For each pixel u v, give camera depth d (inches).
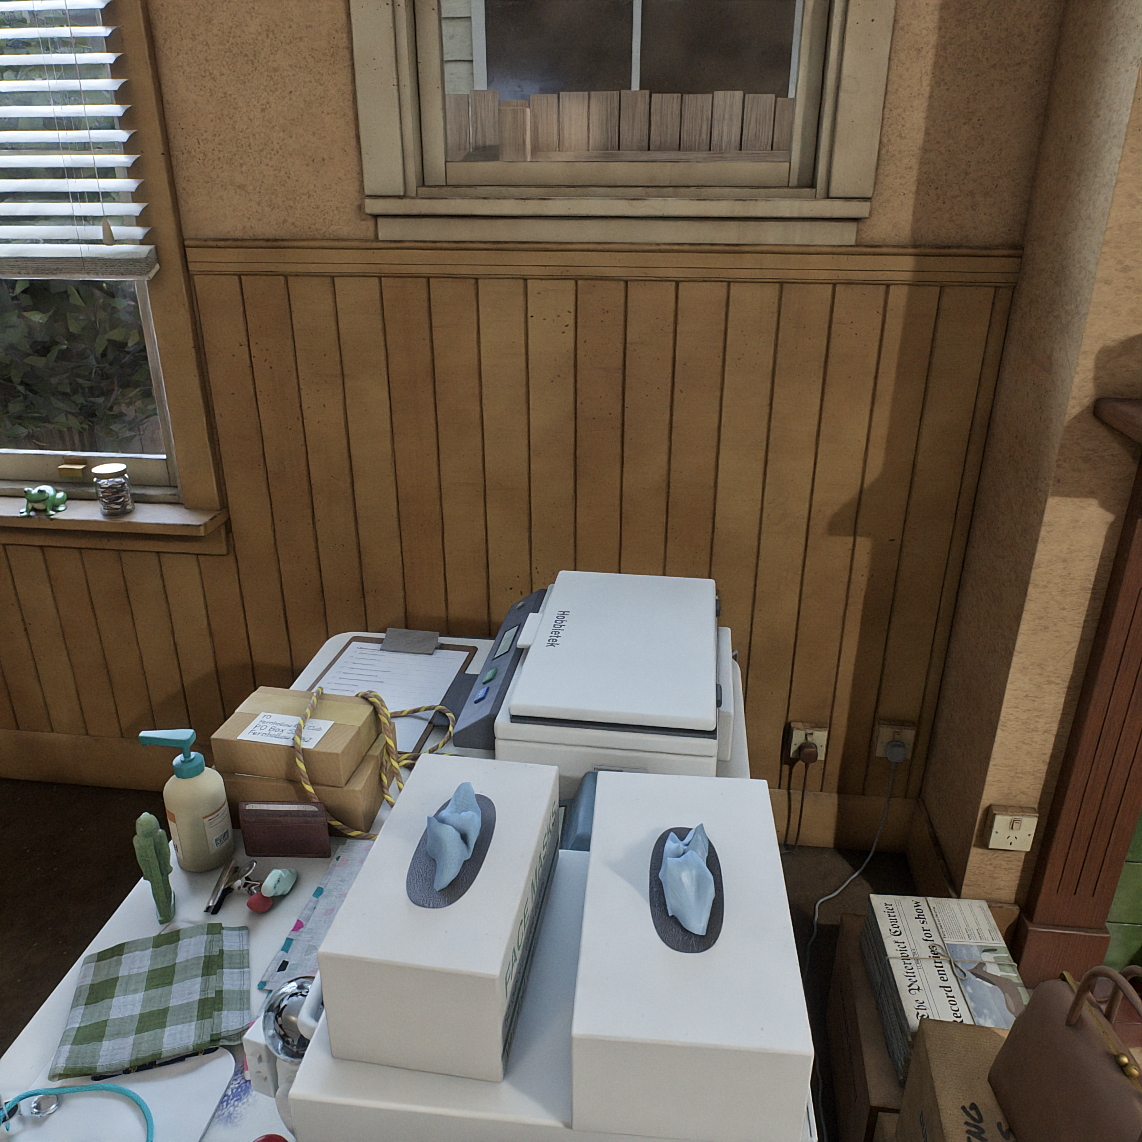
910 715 80.66
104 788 94.81
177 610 85.90
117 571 85.03
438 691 56.72
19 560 85.91
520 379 73.17
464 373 73.55
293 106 67.67
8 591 87.46
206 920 39.53
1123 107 50.42
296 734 43.10
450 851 22.20
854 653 78.97
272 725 44.63
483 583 80.77
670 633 51.52
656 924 21.35
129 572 84.91
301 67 66.56
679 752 44.20
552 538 78.25
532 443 75.15
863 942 61.14
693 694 45.51
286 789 43.67
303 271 71.69
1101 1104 34.08
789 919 21.51
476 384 73.78
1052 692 63.67
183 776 40.73
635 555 77.92
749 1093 18.82
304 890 41.21
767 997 19.46
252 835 42.59
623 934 21.08
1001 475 66.99
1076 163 56.36
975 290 66.40
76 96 117.21
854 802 84.67
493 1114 20.14
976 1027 44.65
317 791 43.52
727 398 71.72
